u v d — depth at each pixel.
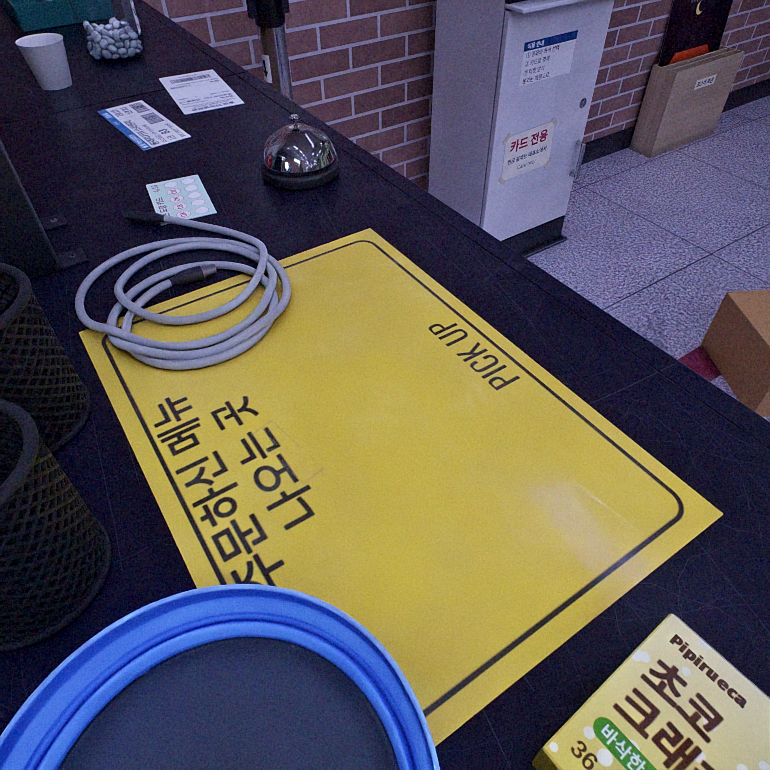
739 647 0.290
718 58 2.575
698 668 0.258
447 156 1.914
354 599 0.307
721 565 0.321
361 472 0.364
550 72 1.673
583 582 0.313
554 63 1.661
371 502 0.349
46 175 0.647
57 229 0.568
